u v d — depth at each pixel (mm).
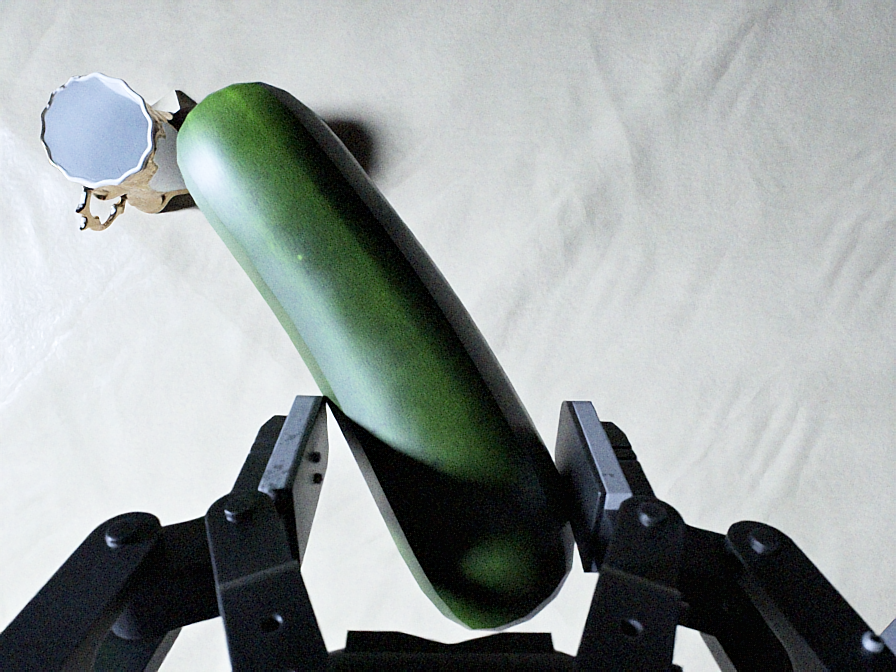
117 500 401
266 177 132
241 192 133
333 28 389
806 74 404
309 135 136
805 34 403
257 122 132
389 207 148
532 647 86
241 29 387
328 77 391
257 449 131
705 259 409
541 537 130
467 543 129
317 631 80
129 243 390
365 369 135
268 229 134
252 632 79
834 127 407
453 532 129
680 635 423
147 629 104
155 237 391
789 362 415
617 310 408
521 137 399
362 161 395
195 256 394
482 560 128
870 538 425
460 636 416
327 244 134
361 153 395
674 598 87
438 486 131
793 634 88
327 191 135
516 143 399
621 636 81
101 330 394
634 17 397
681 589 105
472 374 137
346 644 86
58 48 383
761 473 419
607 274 406
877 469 422
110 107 346
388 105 394
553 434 411
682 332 411
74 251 391
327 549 409
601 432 134
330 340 136
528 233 400
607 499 116
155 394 398
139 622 102
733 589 102
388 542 411
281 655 76
